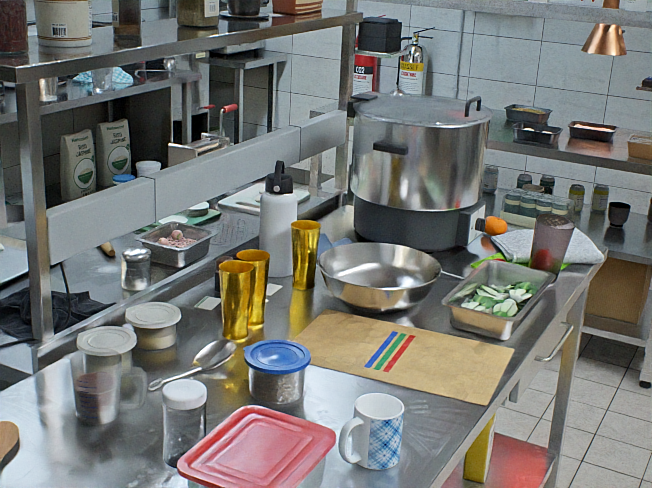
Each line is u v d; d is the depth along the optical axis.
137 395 1.657
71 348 1.831
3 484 1.389
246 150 2.284
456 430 1.596
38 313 1.757
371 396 1.512
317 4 2.616
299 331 1.939
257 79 5.990
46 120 5.036
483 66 5.235
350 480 1.441
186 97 5.047
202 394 1.419
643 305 3.820
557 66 5.034
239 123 5.573
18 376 1.793
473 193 2.374
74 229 1.782
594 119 5.020
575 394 3.537
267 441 1.374
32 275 1.734
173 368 1.759
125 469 1.440
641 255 3.482
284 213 2.159
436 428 1.599
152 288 2.042
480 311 1.923
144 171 5.011
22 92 1.610
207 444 1.354
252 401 1.656
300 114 5.909
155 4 5.654
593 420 3.359
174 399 1.401
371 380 1.751
